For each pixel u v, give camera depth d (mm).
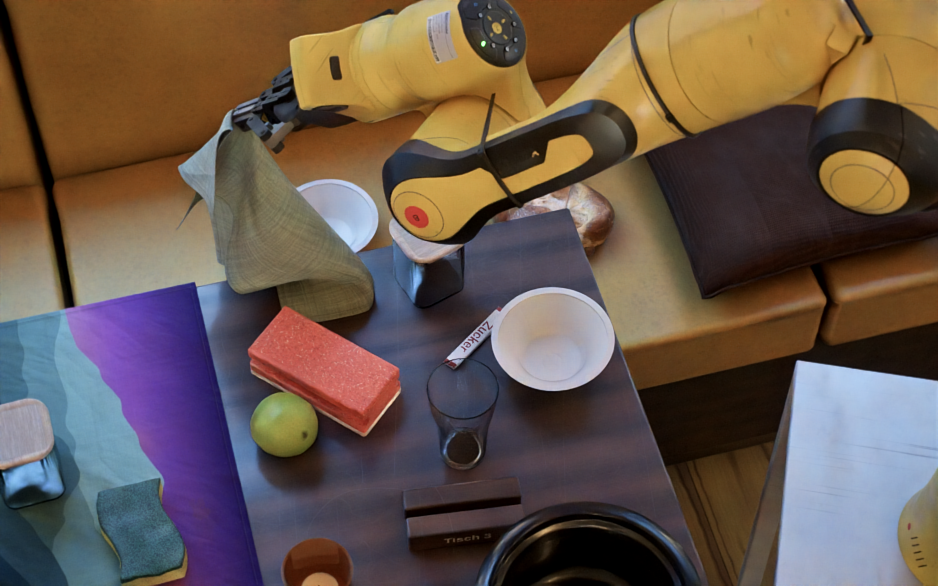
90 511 1945
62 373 2040
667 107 1498
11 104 2440
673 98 1491
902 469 1960
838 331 2507
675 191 2462
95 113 2489
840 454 1970
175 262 2475
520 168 1557
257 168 1899
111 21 2384
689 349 2438
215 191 2027
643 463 1977
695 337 2419
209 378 2036
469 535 1908
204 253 2483
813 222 2409
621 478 1967
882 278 2458
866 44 1430
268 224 1949
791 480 1953
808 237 2405
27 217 2518
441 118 1645
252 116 1814
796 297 2441
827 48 1436
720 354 2469
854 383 2020
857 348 2605
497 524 1903
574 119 1513
